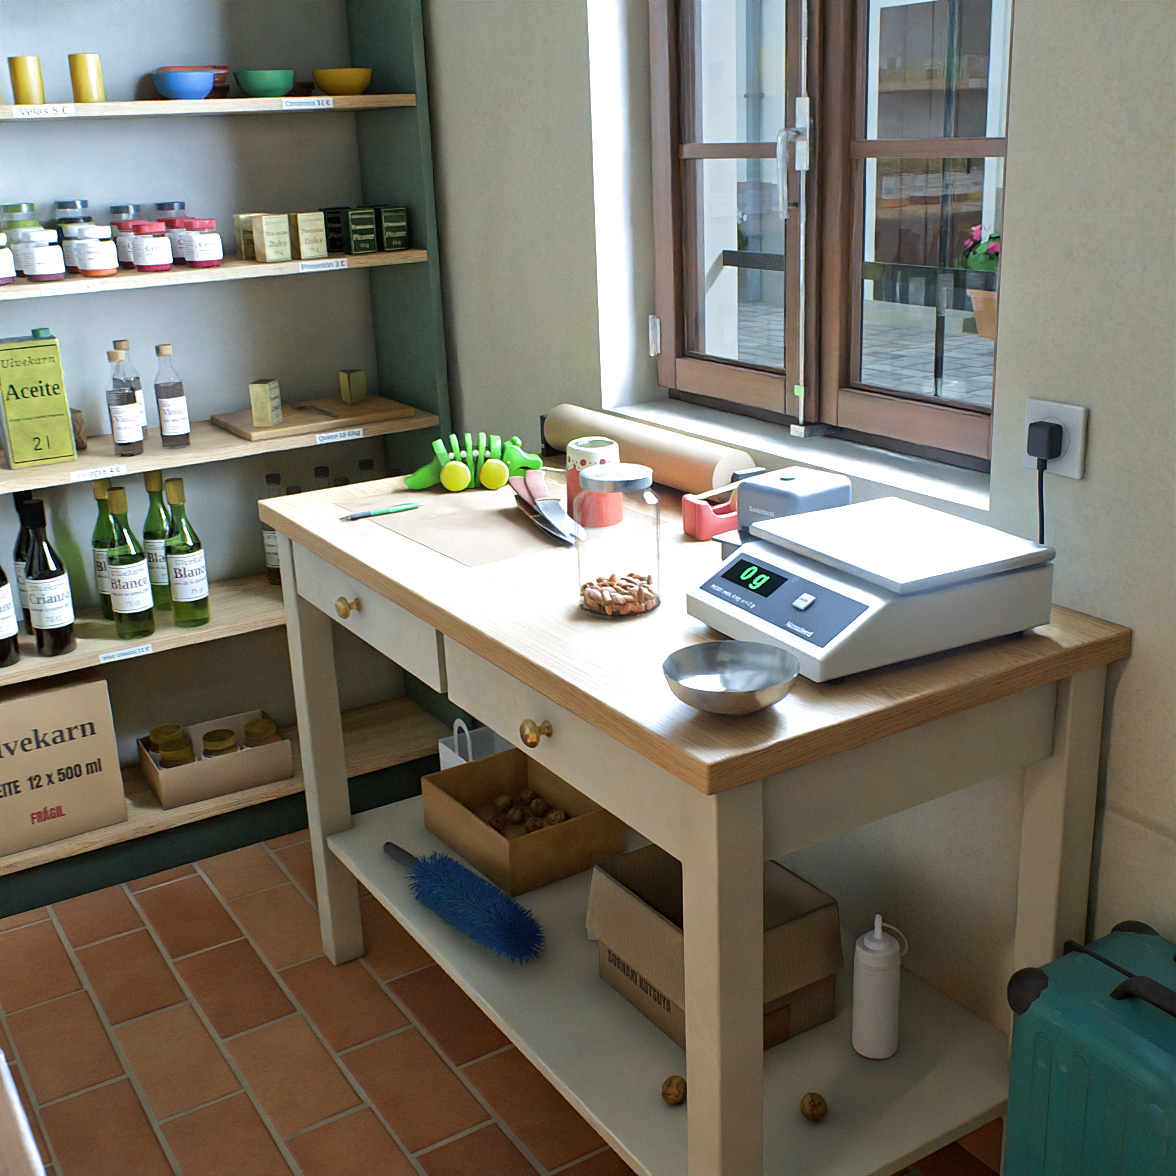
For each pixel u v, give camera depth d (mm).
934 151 1852
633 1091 1778
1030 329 1639
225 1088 2226
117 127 2776
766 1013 1829
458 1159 2050
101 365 2872
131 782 3029
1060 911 1679
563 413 2454
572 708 1508
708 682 1460
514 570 1896
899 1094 1752
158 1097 2212
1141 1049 1403
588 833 2293
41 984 2523
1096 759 1642
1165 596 1553
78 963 2588
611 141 2362
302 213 2727
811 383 2113
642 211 2427
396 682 3418
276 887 2822
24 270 2506
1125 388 1545
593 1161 2035
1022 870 1707
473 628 1687
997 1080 1770
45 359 2594
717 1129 1459
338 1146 2087
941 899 1969
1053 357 1619
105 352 2870
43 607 2656
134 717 3092
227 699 3197
